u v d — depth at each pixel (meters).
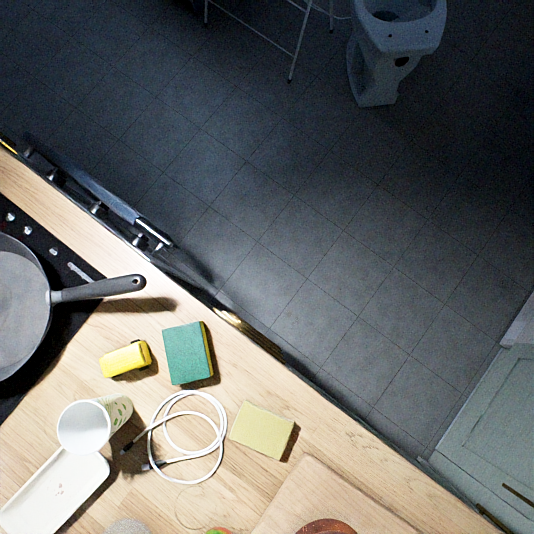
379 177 1.576
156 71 1.646
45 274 0.539
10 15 1.688
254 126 1.608
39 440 0.558
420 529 0.541
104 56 1.657
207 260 1.524
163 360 0.576
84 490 0.541
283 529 0.521
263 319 1.490
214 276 1.515
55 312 0.581
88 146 1.595
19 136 1.601
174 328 0.552
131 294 0.590
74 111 1.618
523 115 1.618
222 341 0.580
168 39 1.669
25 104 1.623
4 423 0.562
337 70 1.647
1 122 1.611
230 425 0.562
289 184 1.570
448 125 1.610
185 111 1.618
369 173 1.578
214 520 0.543
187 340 0.548
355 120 1.613
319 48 1.663
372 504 0.526
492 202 1.561
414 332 1.483
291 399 0.568
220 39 1.669
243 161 1.585
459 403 1.444
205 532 0.514
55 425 0.561
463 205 1.559
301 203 1.559
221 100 1.626
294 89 1.633
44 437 0.559
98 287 0.514
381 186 1.570
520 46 1.666
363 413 1.439
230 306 1.497
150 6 1.693
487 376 1.434
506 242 1.536
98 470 0.548
